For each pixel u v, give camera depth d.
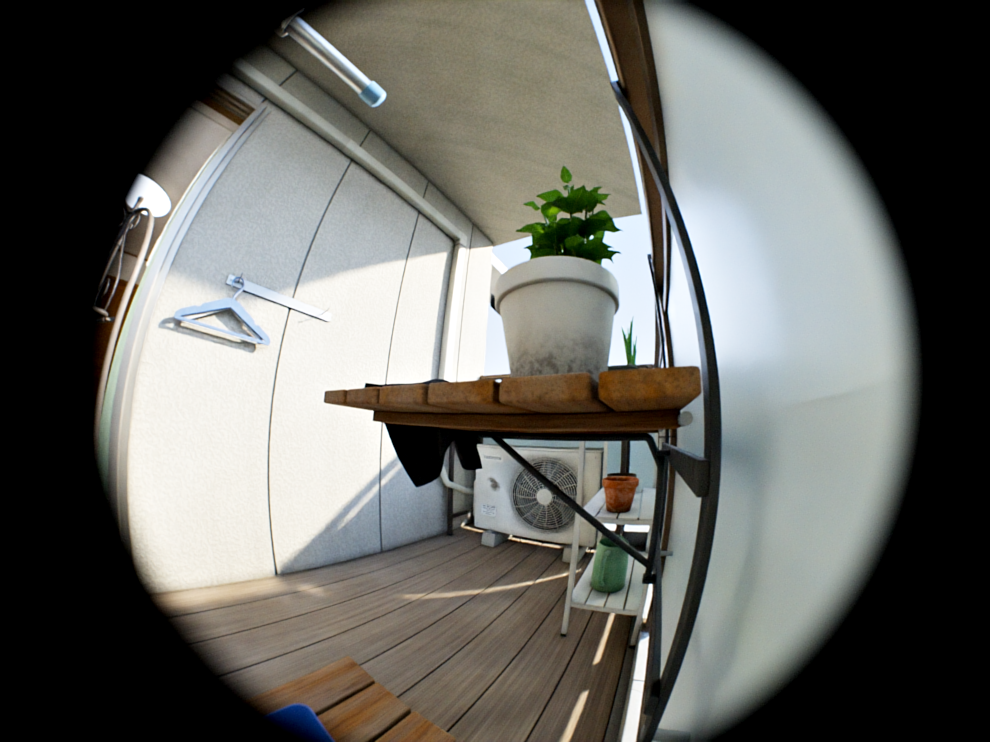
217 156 0.495
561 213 2.038
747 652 0.073
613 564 0.735
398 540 1.352
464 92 1.009
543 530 1.428
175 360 0.509
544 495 1.452
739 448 0.170
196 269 0.551
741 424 0.169
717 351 0.237
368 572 0.984
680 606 0.273
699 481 0.136
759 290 0.119
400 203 1.476
